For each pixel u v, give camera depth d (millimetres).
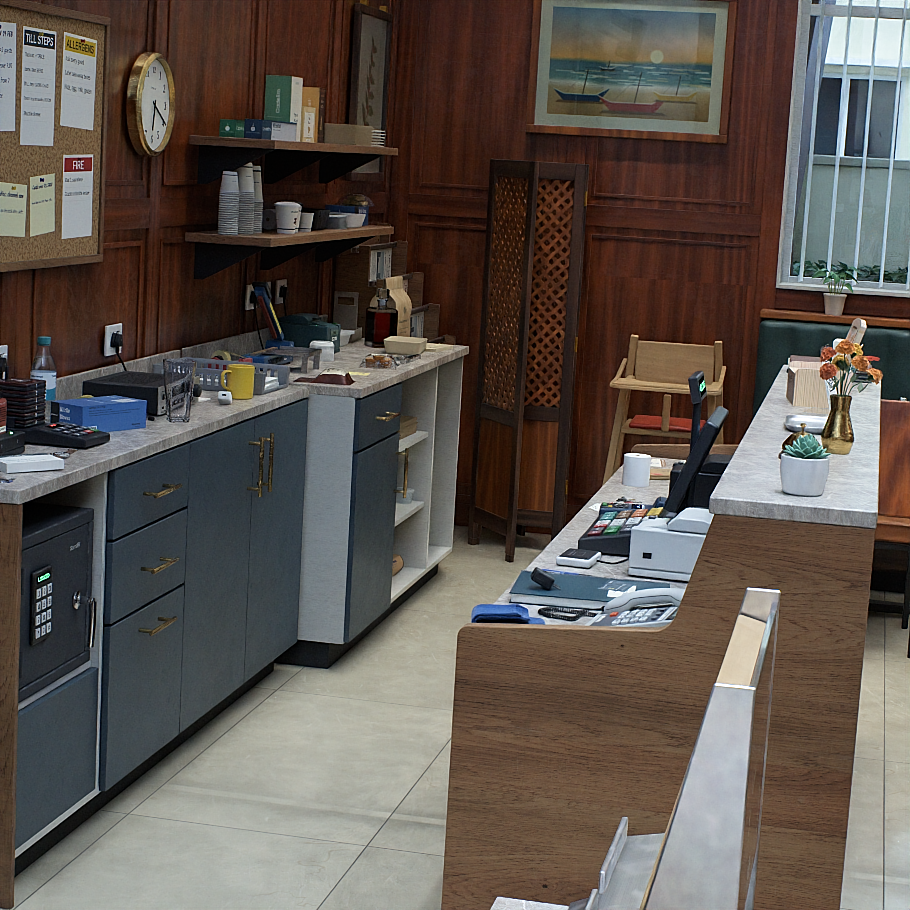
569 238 8041
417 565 7235
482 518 8172
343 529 6077
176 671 5016
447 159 8495
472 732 3445
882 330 8031
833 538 3263
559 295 8082
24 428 4582
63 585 4334
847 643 3281
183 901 4214
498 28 8372
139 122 5535
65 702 4359
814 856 3342
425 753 5359
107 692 4563
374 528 6326
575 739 3406
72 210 5193
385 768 5208
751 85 8176
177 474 4894
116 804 4802
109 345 5536
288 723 5564
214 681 5328
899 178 11902
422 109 8484
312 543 6105
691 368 8196
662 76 8226
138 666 4741
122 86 5510
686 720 3358
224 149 6116
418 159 8523
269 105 6395
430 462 7172
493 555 8085
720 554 3307
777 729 3326
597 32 8259
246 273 6726
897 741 5730
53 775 4327
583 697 3392
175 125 5947
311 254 7497
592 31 8263
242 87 6528
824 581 3275
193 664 5143
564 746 3412
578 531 4527
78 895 4211
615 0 8226
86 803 4669
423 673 6185
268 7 6707
